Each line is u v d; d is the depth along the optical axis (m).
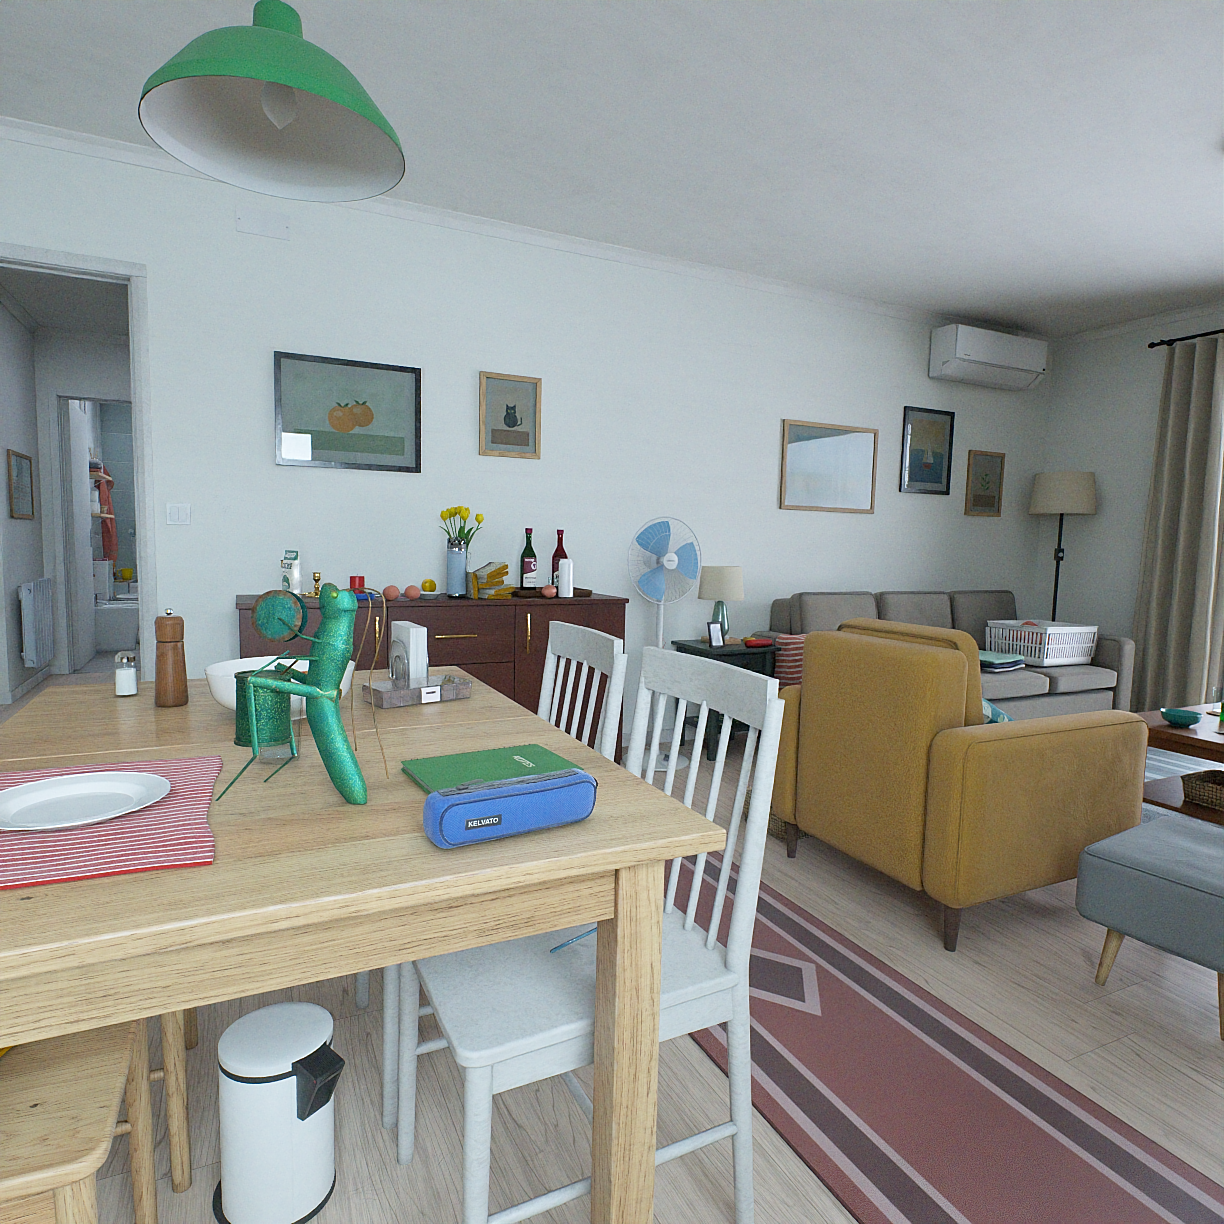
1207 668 4.439
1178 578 4.401
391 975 1.365
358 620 2.966
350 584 3.197
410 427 3.408
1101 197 3.085
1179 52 2.185
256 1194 1.163
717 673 1.240
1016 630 4.317
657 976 0.904
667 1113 1.445
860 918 2.223
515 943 1.173
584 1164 1.322
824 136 2.676
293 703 1.281
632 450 3.904
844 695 2.315
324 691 0.910
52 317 5.192
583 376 3.750
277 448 3.177
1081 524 5.050
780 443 4.298
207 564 3.122
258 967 0.718
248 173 1.266
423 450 3.452
